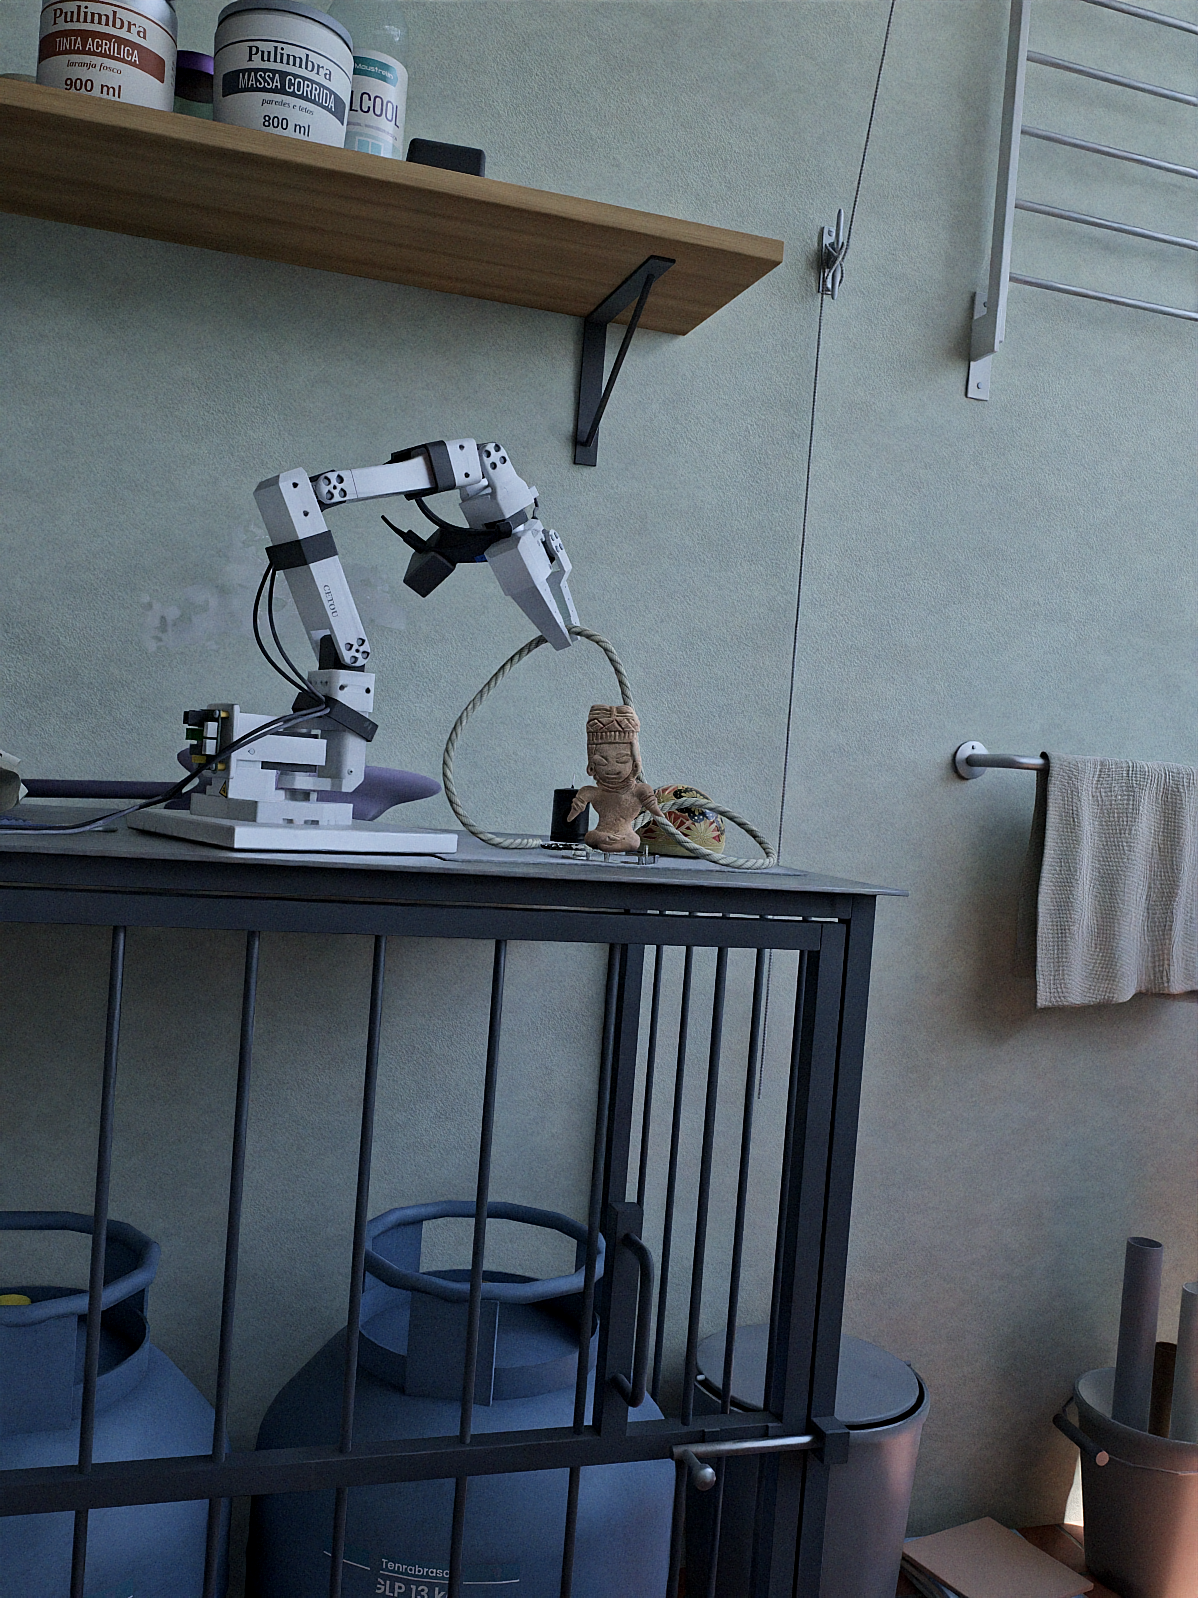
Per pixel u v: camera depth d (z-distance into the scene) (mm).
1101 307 1619
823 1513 1019
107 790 1199
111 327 1287
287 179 1133
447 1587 1011
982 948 1611
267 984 1360
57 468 1279
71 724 1293
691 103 1451
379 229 1226
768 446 1497
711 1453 971
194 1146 1346
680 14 1443
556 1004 1453
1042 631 1615
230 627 1333
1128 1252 1575
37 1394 980
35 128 1072
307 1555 1046
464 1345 1078
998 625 1596
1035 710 1617
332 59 1139
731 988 1514
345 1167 1393
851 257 1517
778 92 1481
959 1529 1587
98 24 1080
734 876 1011
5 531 1267
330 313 1348
